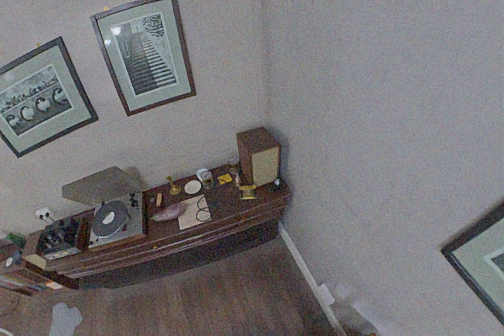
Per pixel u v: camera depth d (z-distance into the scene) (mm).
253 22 915
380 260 642
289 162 1278
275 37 887
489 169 226
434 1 216
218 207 1216
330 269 1099
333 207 920
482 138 230
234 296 1519
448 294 335
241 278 1640
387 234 588
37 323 1156
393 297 575
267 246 1856
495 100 187
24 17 452
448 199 337
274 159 1191
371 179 621
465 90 237
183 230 1125
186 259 1549
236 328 1306
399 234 529
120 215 1119
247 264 1738
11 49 497
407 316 495
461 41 207
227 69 1064
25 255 923
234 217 1192
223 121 1294
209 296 1532
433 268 393
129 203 1223
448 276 340
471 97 230
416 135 399
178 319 1375
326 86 697
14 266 974
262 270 1679
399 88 402
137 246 1058
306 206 1222
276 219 1602
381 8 337
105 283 1428
